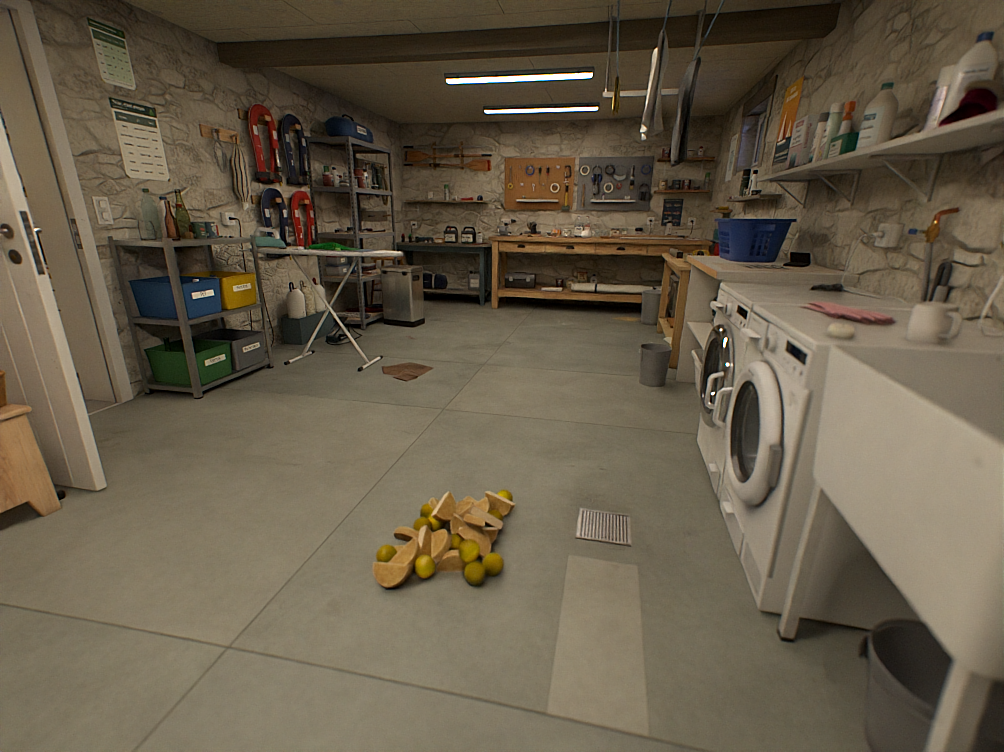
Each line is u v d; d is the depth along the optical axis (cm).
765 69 399.7
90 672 130.3
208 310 318.0
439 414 296.3
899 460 88.9
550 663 133.2
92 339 297.2
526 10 288.7
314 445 254.7
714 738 115.5
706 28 293.6
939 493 78.3
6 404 186.4
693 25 294.4
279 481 220.4
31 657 134.7
